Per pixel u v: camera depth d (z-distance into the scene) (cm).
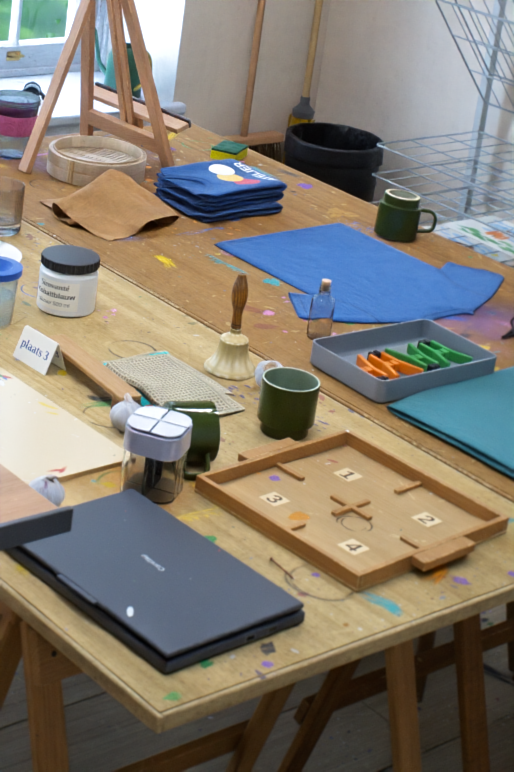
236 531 229.8
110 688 195.4
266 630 205.9
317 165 522.1
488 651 349.6
